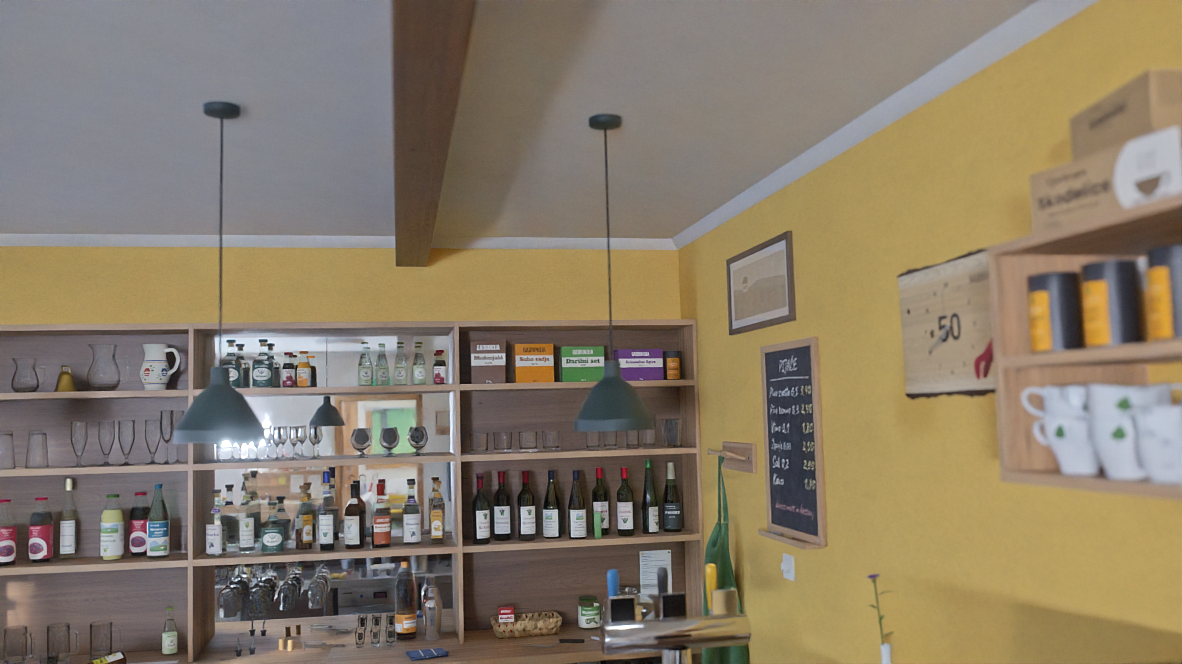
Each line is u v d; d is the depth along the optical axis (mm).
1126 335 1445
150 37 1988
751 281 3607
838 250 2915
